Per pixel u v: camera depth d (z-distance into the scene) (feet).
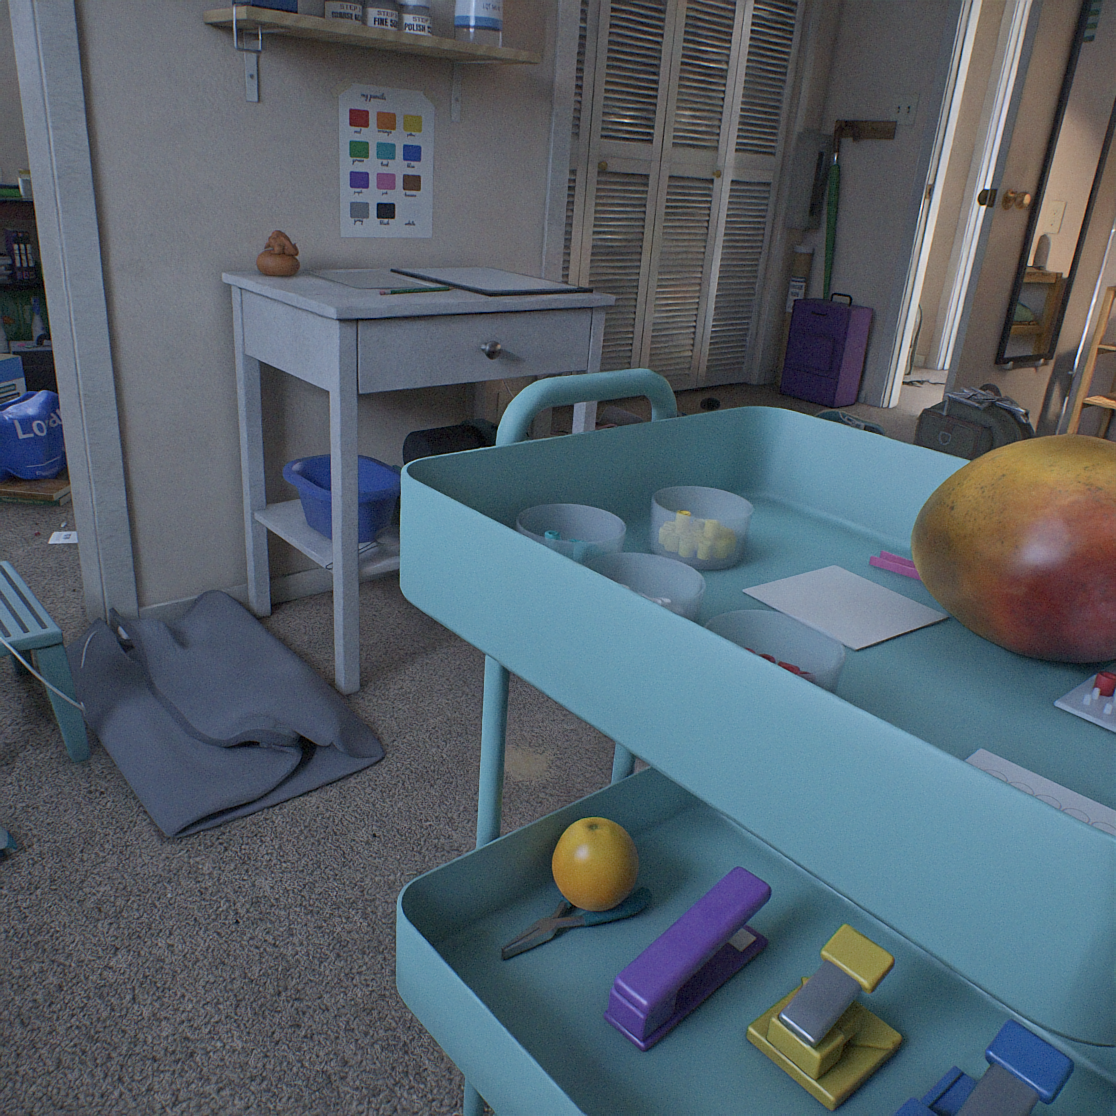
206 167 5.603
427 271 6.322
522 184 7.063
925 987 2.286
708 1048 2.084
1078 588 1.512
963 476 1.733
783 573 2.015
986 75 15.833
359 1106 3.333
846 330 13.511
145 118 5.311
